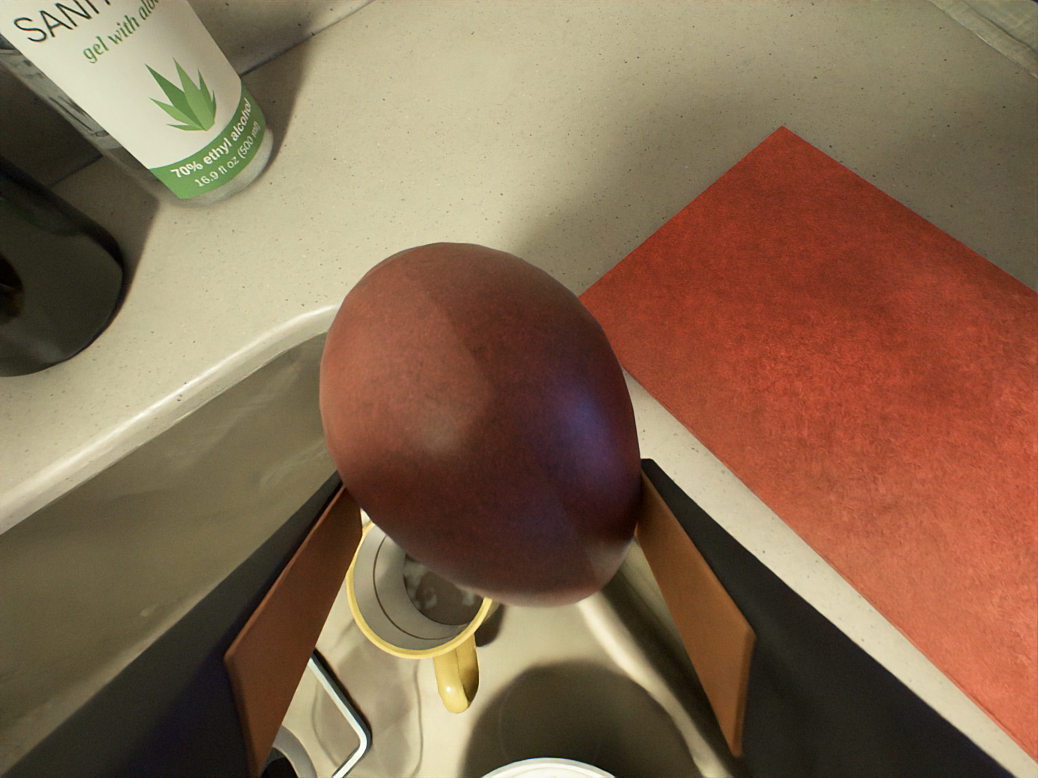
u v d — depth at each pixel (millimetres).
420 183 226
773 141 210
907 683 148
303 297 212
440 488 76
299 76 257
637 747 313
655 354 185
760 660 58
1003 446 163
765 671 57
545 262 206
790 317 184
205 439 234
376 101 246
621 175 217
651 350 185
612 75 236
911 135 209
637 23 245
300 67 259
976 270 183
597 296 195
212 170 214
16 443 203
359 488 84
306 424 277
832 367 177
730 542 76
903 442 166
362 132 240
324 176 233
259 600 67
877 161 207
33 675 314
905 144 208
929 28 227
